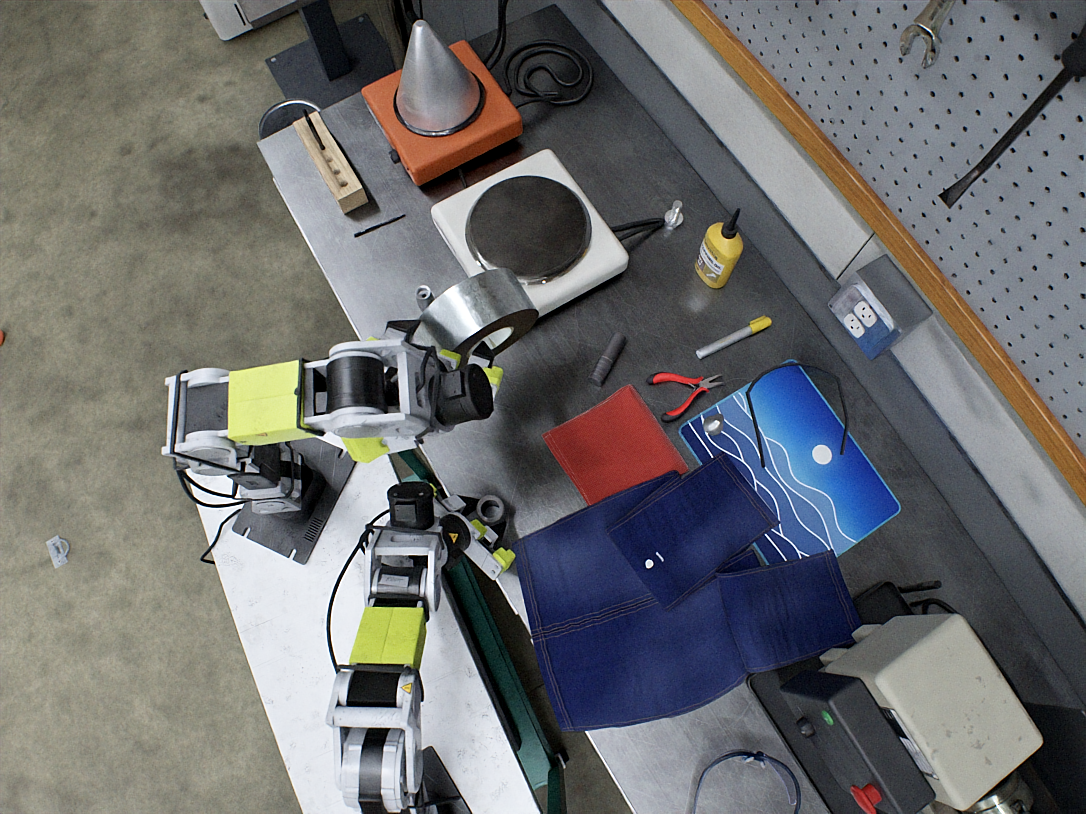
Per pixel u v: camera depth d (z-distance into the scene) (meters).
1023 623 0.999
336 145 1.205
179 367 2.092
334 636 0.979
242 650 1.844
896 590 1.000
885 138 0.768
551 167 1.172
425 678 0.962
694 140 1.189
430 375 0.700
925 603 0.988
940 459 1.023
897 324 0.875
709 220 1.207
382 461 1.056
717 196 1.221
